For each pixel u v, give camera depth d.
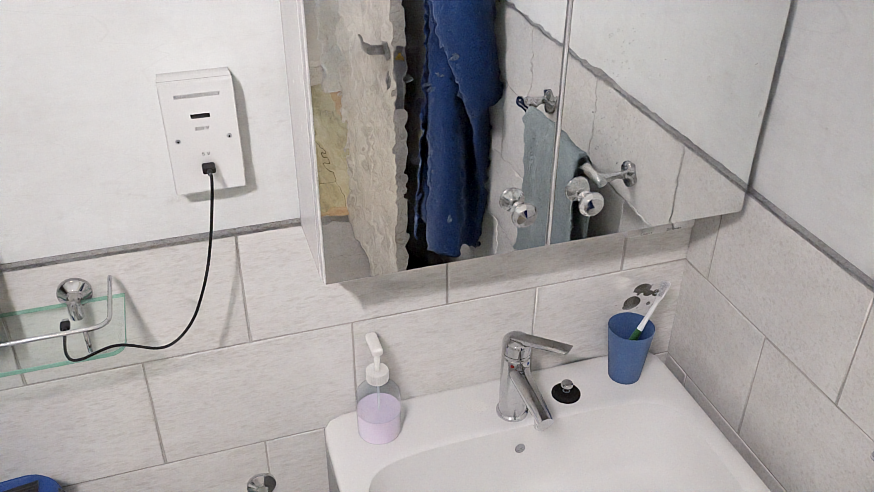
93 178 1.055
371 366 1.278
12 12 0.930
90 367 1.182
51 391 1.183
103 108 1.014
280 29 1.030
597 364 1.474
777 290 1.218
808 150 1.129
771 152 1.200
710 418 1.444
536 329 1.414
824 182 1.110
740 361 1.333
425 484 1.340
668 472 1.408
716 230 1.337
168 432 1.285
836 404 1.144
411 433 1.334
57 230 1.076
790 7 1.118
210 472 1.354
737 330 1.327
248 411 1.313
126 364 1.198
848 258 1.092
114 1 0.956
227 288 1.184
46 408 1.195
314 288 1.230
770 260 1.222
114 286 1.128
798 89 1.128
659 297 1.393
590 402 1.395
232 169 1.062
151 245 1.113
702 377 1.446
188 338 1.208
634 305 1.455
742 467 1.281
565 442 1.400
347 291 1.251
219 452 1.339
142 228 1.110
